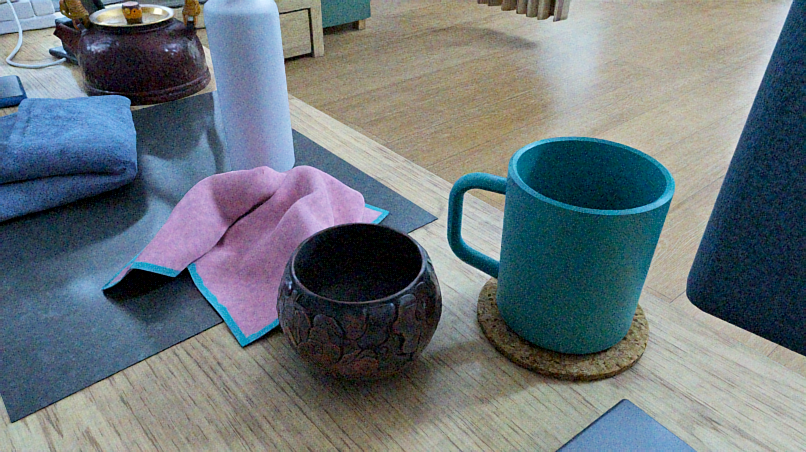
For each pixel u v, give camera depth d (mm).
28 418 303
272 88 458
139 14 638
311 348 295
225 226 418
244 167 488
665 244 1704
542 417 304
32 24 835
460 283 392
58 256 412
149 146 551
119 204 468
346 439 293
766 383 325
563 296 307
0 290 383
